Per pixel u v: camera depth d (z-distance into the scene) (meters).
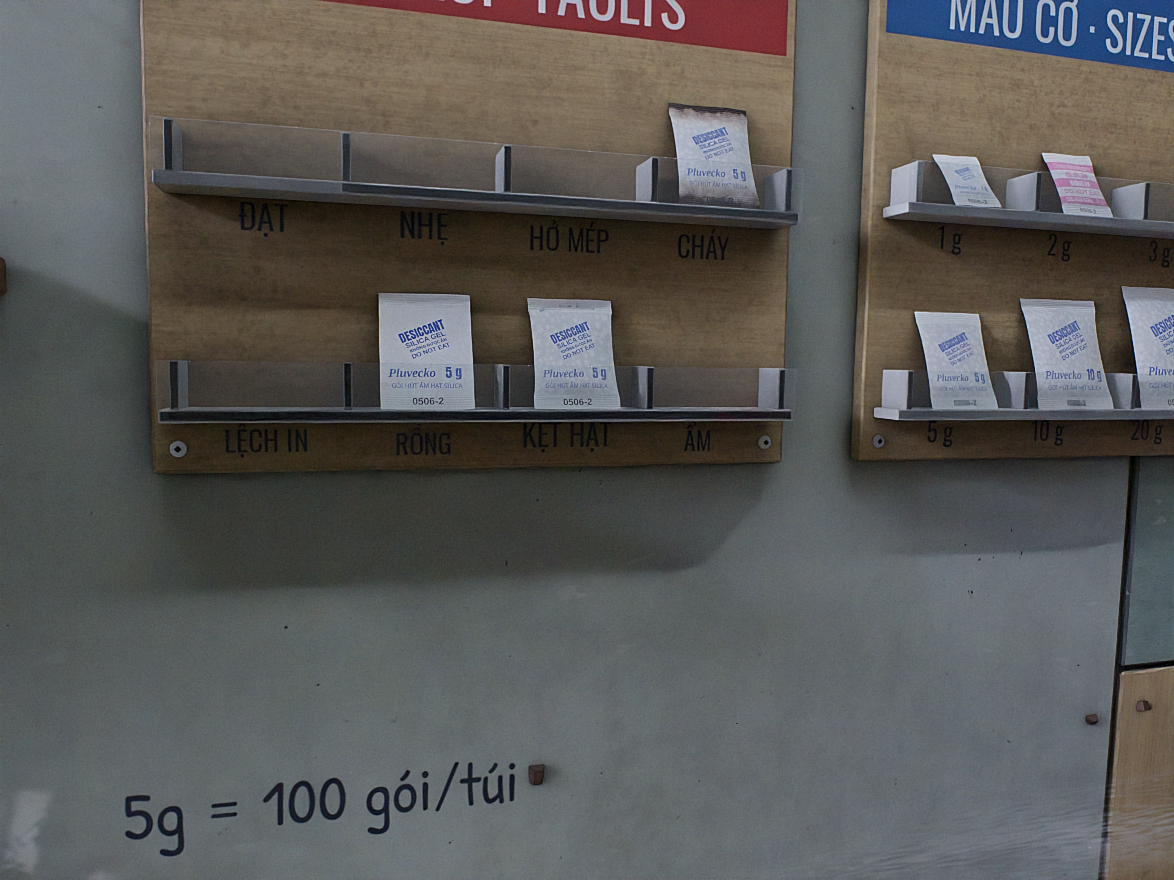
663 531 0.496
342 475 0.446
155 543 0.425
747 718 0.522
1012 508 0.560
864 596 0.536
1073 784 0.595
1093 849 0.606
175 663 0.432
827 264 0.509
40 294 0.402
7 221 0.396
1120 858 0.614
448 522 0.463
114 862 0.433
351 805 0.463
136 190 0.409
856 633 0.537
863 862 0.554
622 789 0.504
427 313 0.434
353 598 0.453
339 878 0.465
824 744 0.538
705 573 0.506
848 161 0.506
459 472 0.462
